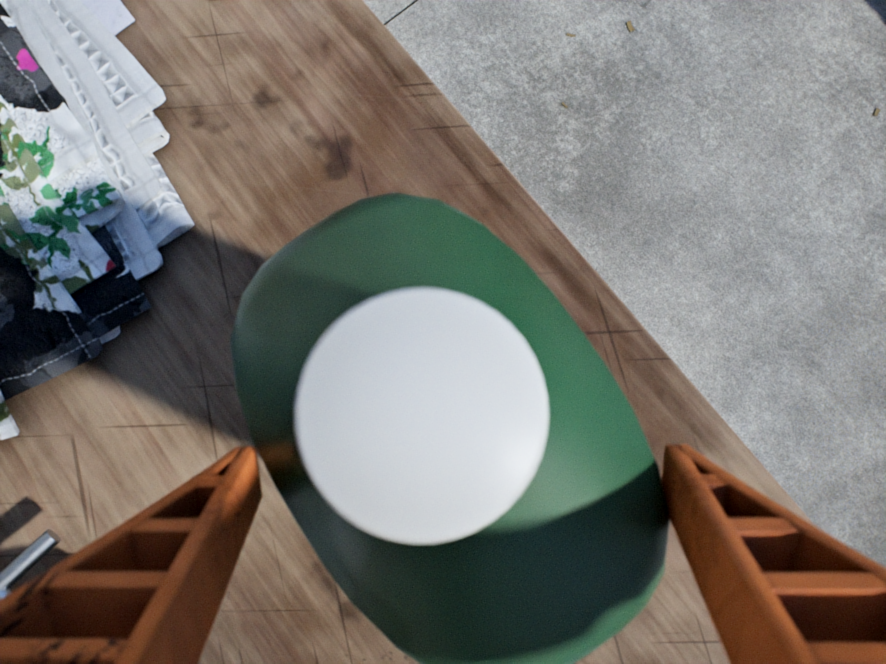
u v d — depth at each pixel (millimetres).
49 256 325
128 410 341
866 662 87
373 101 358
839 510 1115
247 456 138
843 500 1117
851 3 1253
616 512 126
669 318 1185
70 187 327
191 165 360
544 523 121
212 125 363
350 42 364
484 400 94
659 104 1248
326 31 367
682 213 1213
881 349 1150
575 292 334
